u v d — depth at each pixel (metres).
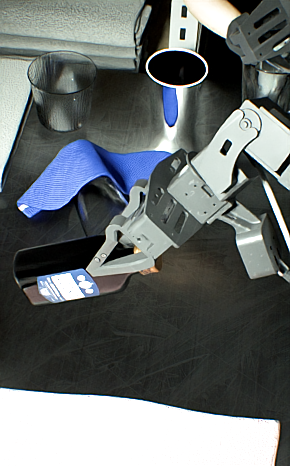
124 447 1.023
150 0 1.691
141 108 1.372
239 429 1.041
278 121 0.855
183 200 0.923
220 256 1.203
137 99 1.384
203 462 1.015
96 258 0.946
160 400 1.066
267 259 0.920
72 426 1.035
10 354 1.097
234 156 0.873
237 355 1.109
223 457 1.020
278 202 1.266
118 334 1.121
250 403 1.069
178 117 1.296
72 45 1.513
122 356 1.102
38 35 1.499
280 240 1.224
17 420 1.036
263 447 1.028
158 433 1.034
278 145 0.858
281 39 1.066
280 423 1.054
